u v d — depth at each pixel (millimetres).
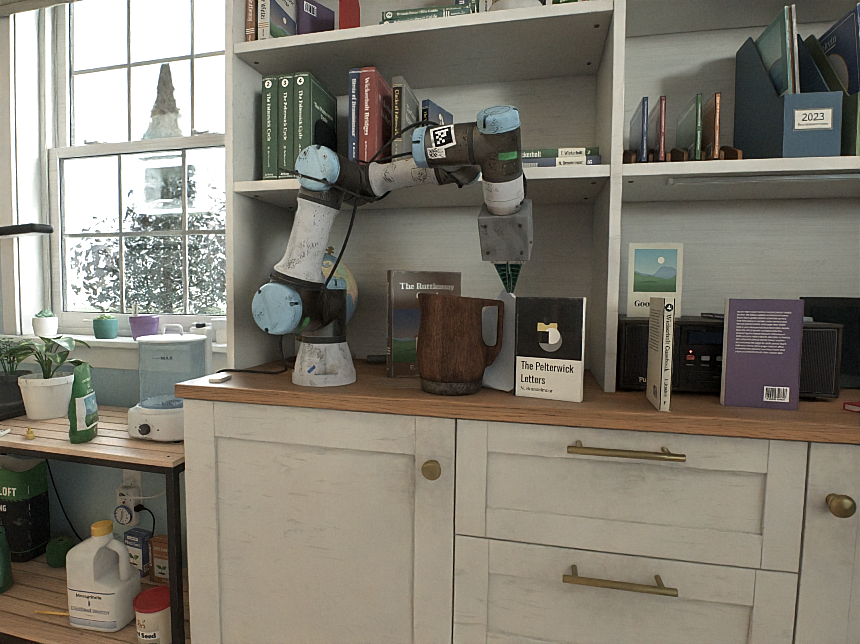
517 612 833
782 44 856
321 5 1214
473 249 1231
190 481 964
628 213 1142
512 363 922
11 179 1582
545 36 973
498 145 705
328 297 922
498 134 695
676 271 996
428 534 854
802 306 762
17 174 1595
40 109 1659
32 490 1472
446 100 1226
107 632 1174
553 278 1190
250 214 1137
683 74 1098
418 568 862
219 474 956
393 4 1244
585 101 1150
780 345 774
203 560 967
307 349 951
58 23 1679
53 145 1695
